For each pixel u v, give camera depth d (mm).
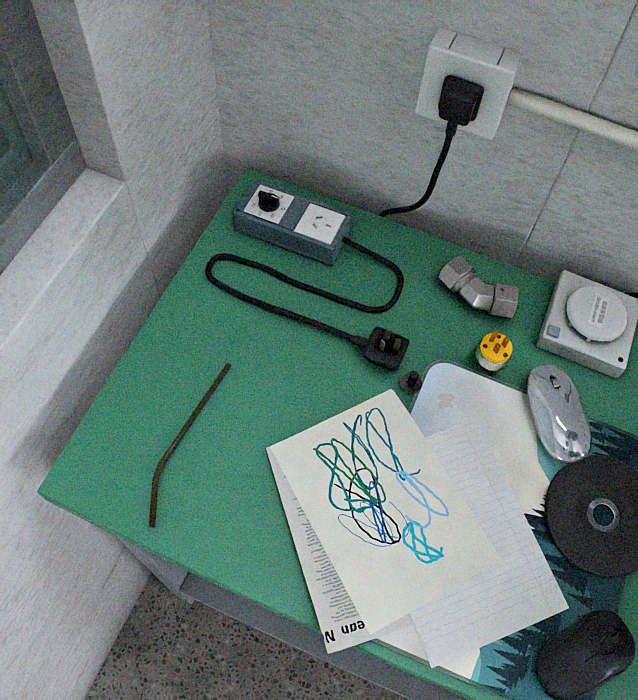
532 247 830
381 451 704
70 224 687
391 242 836
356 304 784
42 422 741
